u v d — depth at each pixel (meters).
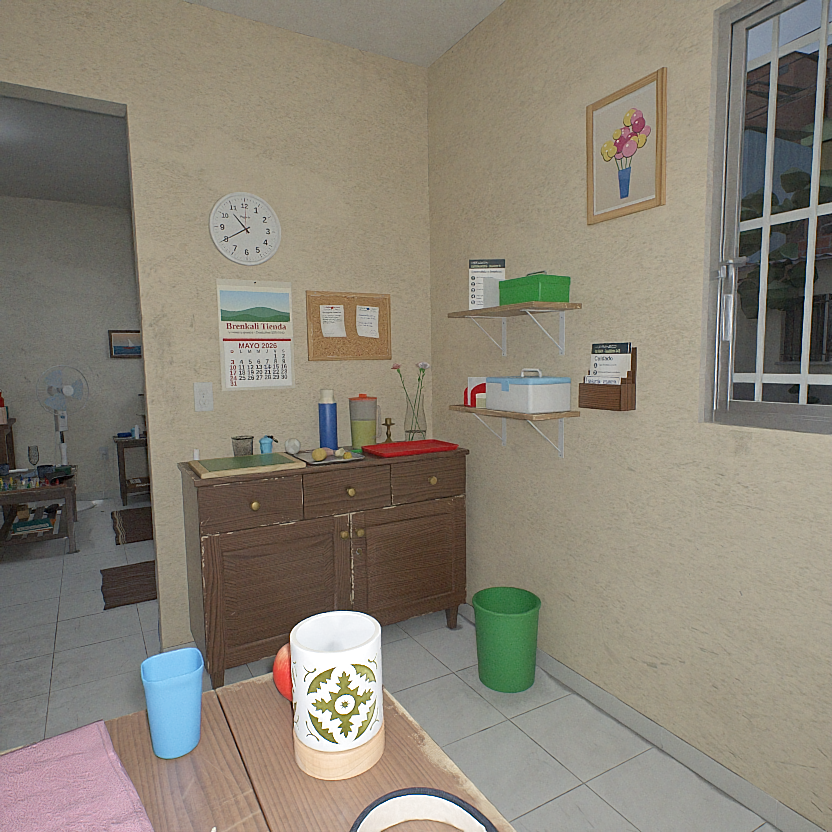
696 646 1.630
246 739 0.677
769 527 1.431
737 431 1.485
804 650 1.380
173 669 0.685
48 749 0.658
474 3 2.164
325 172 2.438
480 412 2.095
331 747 0.605
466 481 2.579
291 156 2.362
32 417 4.761
